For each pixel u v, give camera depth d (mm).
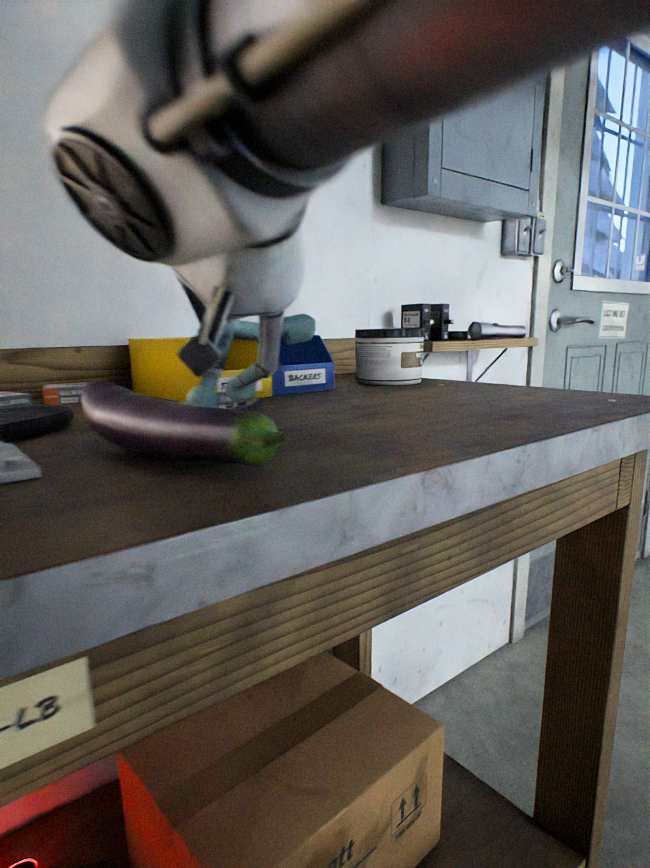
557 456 449
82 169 169
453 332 1184
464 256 1288
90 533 247
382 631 1317
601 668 715
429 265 1218
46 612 213
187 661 301
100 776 913
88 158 165
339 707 795
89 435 480
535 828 818
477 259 1320
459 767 933
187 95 123
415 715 777
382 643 1324
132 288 820
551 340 1595
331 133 125
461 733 1333
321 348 819
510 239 1346
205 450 334
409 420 531
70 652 221
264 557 276
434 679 1488
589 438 480
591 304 1710
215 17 122
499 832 812
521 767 1228
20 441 459
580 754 757
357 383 886
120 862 775
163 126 127
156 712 293
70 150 166
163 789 659
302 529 289
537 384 1551
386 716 776
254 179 144
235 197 149
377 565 387
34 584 208
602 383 1838
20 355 721
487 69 98
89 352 774
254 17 113
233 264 295
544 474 441
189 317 884
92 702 270
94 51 136
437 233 1218
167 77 133
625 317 1871
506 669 1578
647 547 2302
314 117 121
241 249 289
